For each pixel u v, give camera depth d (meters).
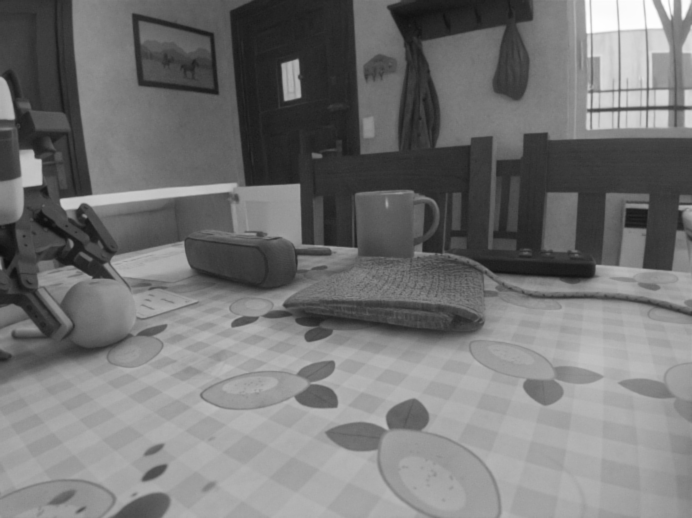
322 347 0.272
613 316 0.292
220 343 0.289
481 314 0.278
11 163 0.175
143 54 2.163
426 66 1.853
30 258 0.258
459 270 0.361
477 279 0.338
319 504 0.139
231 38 2.617
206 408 0.205
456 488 0.142
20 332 0.311
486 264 0.438
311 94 2.372
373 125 2.182
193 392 0.221
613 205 1.626
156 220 2.179
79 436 0.180
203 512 0.136
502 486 0.141
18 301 0.249
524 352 0.247
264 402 0.208
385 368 0.238
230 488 0.148
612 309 0.307
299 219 1.677
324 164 0.795
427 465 0.156
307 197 0.823
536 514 0.126
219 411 0.201
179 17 2.333
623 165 0.515
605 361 0.225
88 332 0.270
